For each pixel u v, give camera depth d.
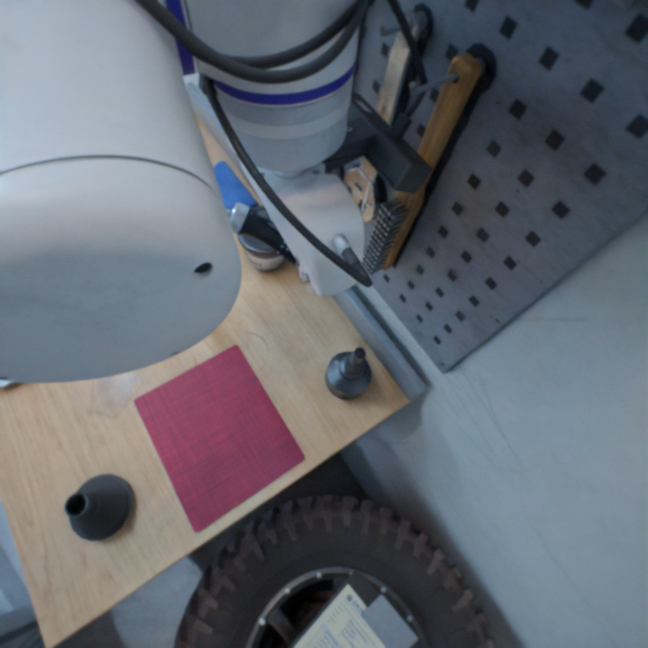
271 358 0.709
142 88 0.122
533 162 0.320
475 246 0.415
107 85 0.112
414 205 0.432
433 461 0.797
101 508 0.537
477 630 0.818
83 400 0.656
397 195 0.446
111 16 0.132
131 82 0.119
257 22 0.208
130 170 0.101
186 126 0.134
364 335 0.724
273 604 0.839
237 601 0.811
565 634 0.664
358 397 0.689
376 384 0.702
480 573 0.858
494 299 0.427
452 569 0.866
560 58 0.270
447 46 0.337
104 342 0.134
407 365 0.657
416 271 0.524
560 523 0.536
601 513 0.461
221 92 0.259
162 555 0.570
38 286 0.100
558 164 0.304
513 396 0.498
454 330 0.513
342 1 0.216
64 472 0.608
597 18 0.243
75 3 0.125
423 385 0.644
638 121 0.250
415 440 0.826
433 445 0.763
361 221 0.305
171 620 1.245
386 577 0.870
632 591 0.477
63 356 0.134
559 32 0.264
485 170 0.362
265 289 0.769
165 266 0.110
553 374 0.426
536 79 0.289
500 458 0.587
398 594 0.864
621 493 0.421
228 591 0.814
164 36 0.162
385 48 0.395
